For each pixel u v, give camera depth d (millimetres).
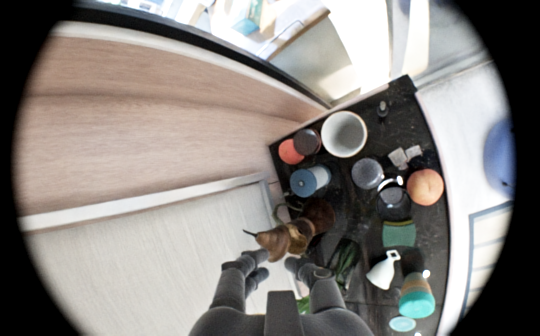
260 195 463
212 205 347
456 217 571
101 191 199
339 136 402
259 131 588
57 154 145
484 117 396
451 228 197
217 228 336
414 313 175
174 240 260
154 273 210
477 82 383
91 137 202
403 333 233
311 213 411
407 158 280
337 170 420
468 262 444
